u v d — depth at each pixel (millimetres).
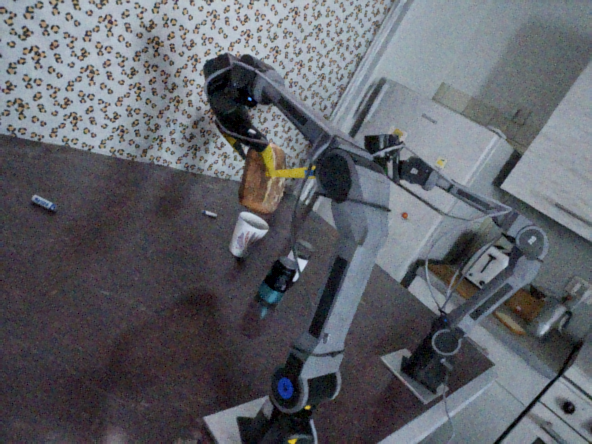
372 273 1547
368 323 1180
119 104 1222
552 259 2031
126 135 1288
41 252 767
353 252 541
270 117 1624
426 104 1842
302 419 587
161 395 630
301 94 1649
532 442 1538
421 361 1010
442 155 1789
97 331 674
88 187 1057
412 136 1873
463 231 2100
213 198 1408
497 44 2240
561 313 1694
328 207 2113
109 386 599
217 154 1560
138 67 1195
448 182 921
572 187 1722
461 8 2125
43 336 615
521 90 2159
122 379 620
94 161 1202
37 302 664
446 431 1721
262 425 601
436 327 1003
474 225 2165
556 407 1505
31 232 801
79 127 1193
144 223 1042
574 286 1964
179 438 583
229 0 1258
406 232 1865
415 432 863
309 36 1520
